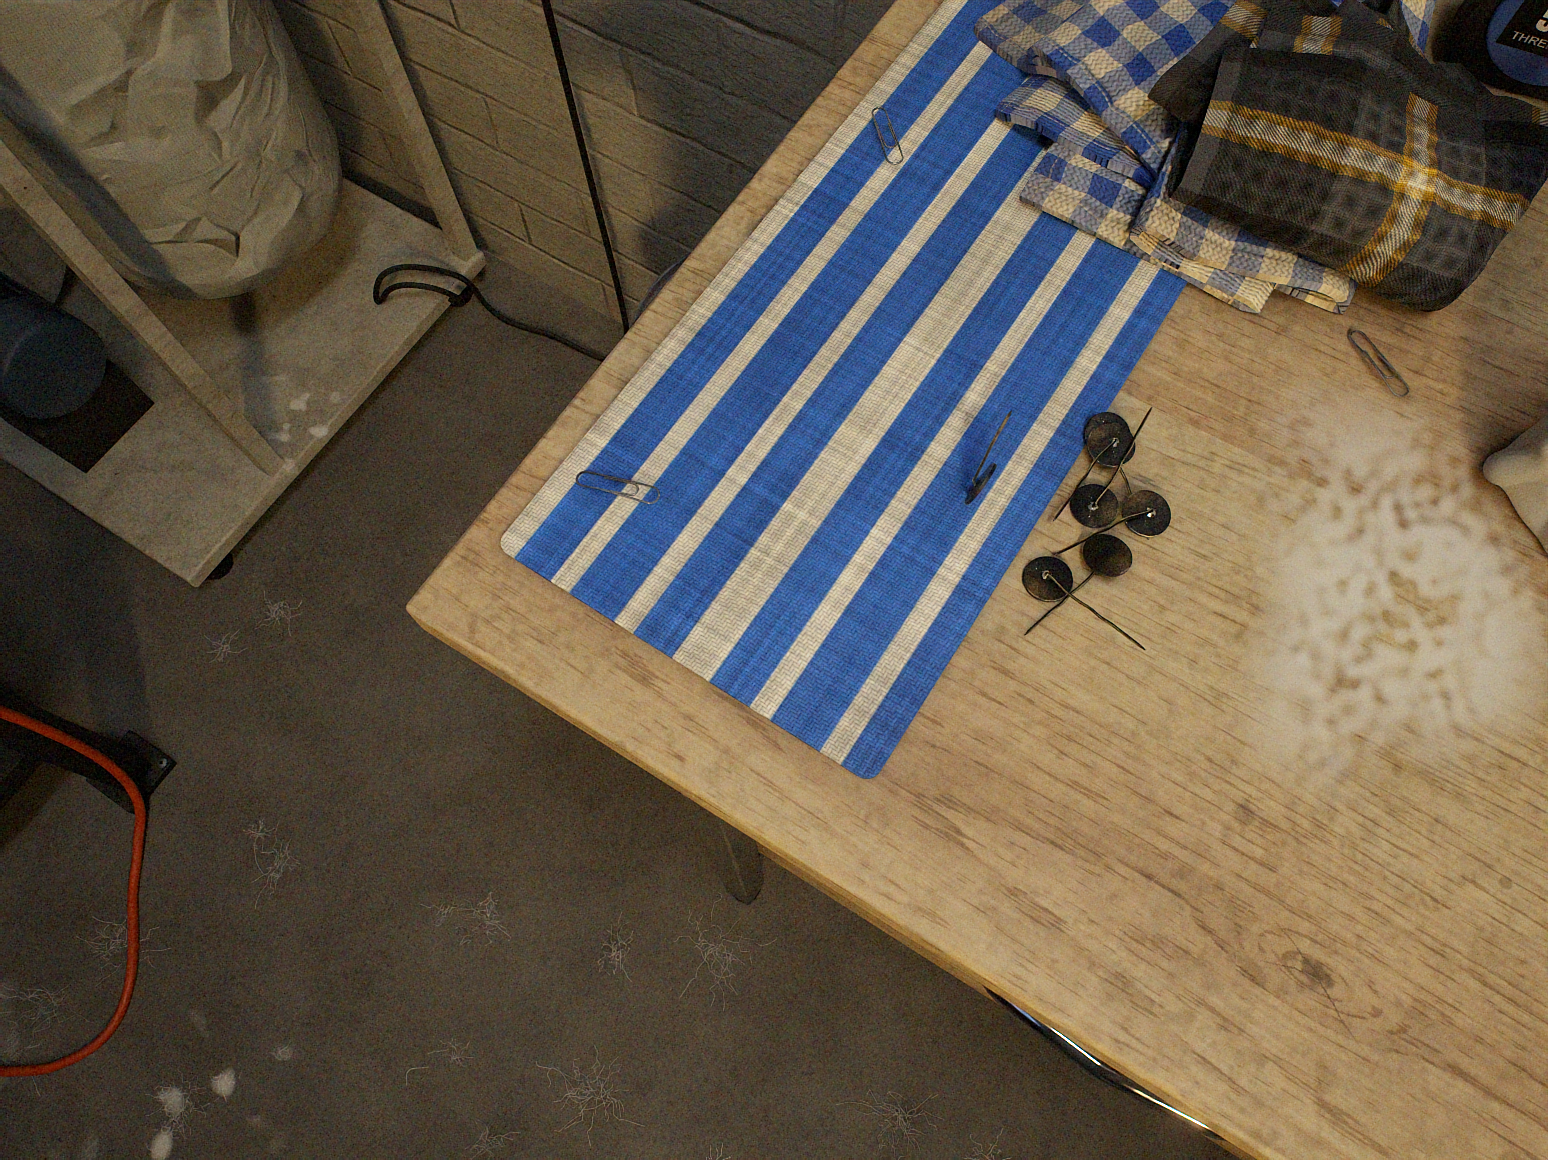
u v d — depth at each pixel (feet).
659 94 3.528
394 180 5.108
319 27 4.358
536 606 1.298
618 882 4.059
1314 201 1.348
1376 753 1.214
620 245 4.447
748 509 1.334
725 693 1.253
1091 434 1.346
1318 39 1.392
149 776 4.202
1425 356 1.411
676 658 1.262
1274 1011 1.114
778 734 1.233
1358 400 1.388
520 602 1.300
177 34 3.230
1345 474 1.348
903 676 1.249
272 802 4.195
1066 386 1.394
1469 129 1.390
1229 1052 1.100
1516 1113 1.075
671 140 3.691
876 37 1.642
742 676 1.252
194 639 4.458
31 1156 3.741
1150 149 1.456
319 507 4.680
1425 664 1.250
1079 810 1.195
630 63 3.482
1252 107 1.354
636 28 3.333
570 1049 3.843
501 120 4.175
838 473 1.351
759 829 1.194
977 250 1.478
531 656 1.274
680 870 4.072
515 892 4.052
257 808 4.188
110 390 4.379
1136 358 1.408
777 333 1.432
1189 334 1.430
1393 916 1.147
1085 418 1.375
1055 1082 3.777
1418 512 1.326
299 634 4.459
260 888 4.072
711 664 1.258
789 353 1.420
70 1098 3.808
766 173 1.545
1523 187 1.379
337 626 4.469
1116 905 1.156
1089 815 1.193
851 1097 3.769
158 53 3.218
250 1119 3.774
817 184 1.526
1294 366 1.409
